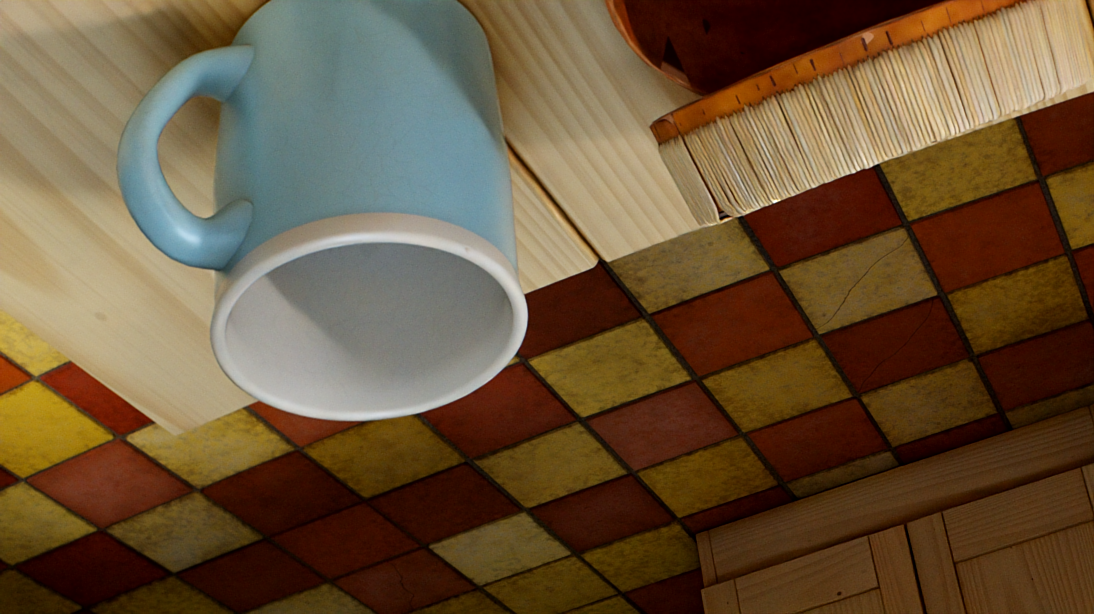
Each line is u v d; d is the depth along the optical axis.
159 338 0.563
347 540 2.263
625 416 2.146
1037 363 2.239
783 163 0.428
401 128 0.421
